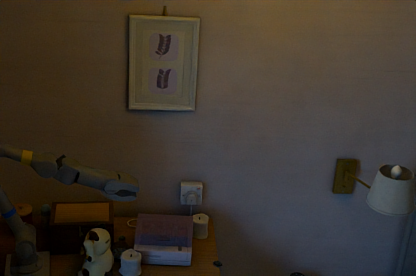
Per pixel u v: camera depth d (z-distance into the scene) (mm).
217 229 2691
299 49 2383
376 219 2732
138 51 2330
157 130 2477
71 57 2328
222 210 2653
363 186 2657
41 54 2314
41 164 2081
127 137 2479
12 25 2262
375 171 2631
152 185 2577
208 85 2415
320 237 2749
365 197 2681
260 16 2318
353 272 2842
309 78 2435
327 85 2453
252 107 2467
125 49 2331
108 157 2509
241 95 2442
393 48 2410
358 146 2576
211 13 2299
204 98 2436
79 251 2363
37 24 2268
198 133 2496
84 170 2141
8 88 2359
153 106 2417
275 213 2680
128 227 2542
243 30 2335
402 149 2597
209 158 2546
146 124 2462
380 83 2467
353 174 2603
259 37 2351
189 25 2301
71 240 2338
